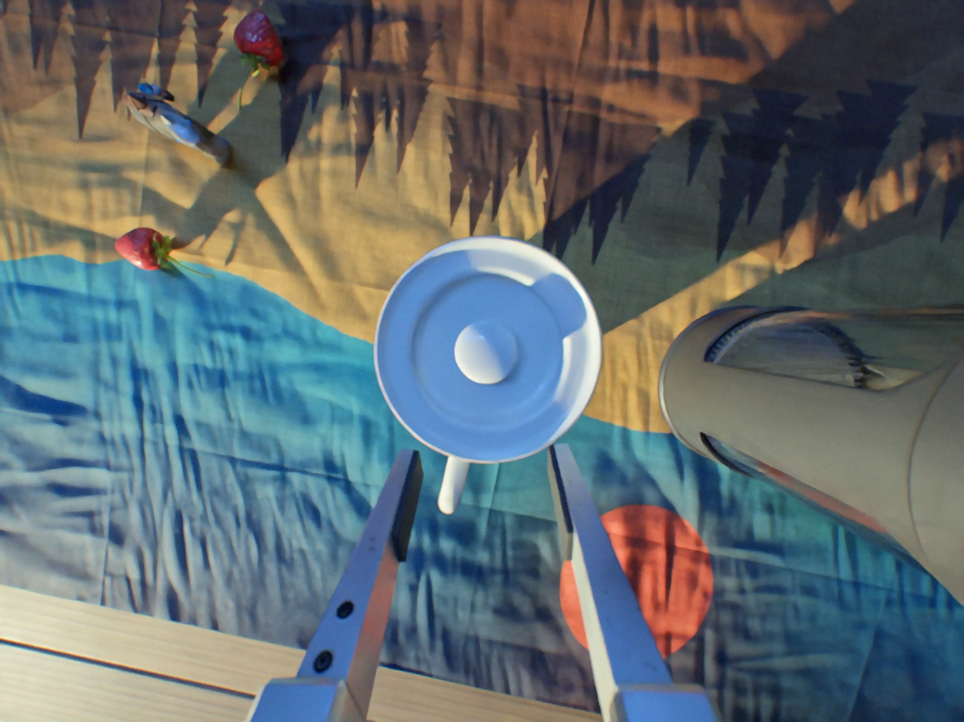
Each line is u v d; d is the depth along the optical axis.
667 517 0.262
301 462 0.272
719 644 0.268
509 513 0.267
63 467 0.281
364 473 0.270
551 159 0.246
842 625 0.262
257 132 0.254
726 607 0.265
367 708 0.073
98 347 0.272
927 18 0.229
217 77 0.252
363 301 0.260
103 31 0.253
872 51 0.232
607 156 0.244
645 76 0.239
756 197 0.242
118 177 0.261
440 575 0.274
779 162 0.240
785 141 0.238
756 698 0.269
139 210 0.262
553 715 0.280
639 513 0.263
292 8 0.246
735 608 0.265
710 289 0.248
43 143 0.262
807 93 0.235
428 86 0.246
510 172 0.248
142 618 0.290
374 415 0.266
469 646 0.277
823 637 0.263
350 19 0.245
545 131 0.245
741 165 0.241
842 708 0.267
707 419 0.201
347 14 0.245
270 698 0.061
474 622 0.275
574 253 0.250
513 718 0.281
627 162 0.244
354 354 0.263
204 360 0.269
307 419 0.269
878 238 0.240
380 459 0.269
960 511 0.092
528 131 0.245
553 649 0.274
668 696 0.057
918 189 0.237
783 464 0.151
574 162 0.246
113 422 0.276
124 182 0.261
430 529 0.271
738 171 0.241
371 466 0.269
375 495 0.271
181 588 0.285
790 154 0.239
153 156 0.259
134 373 0.272
